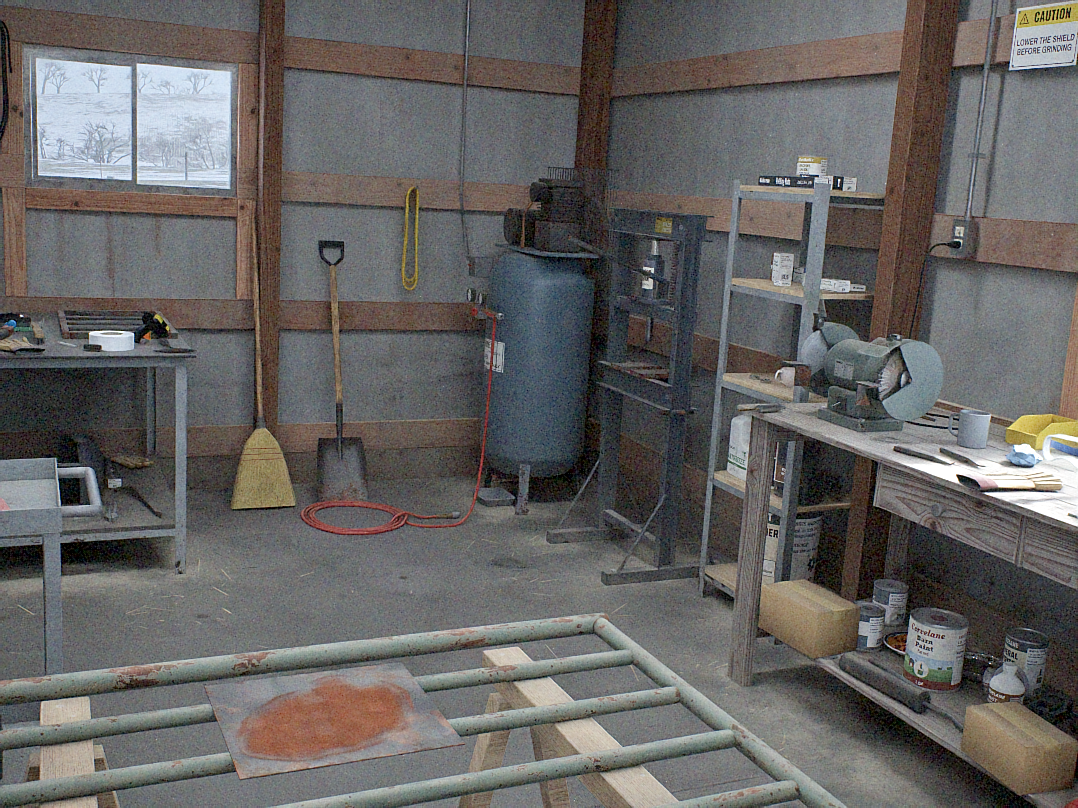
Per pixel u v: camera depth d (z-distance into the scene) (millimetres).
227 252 5454
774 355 4710
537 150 5979
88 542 4717
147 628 3890
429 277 5877
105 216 5209
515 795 2983
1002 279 3640
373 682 1858
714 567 4512
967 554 3800
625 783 1650
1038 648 3168
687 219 4402
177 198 5280
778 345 4733
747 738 1751
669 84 5408
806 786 1621
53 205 5079
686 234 4425
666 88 5434
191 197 5303
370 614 4138
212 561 4584
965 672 3316
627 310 4867
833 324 3535
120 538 4308
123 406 5400
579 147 5976
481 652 3867
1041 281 3501
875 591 3748
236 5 5259
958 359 3819
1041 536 2599
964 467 2966
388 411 5928
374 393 5879
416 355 5930
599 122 5947
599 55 5876
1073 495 2742
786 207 4597
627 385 4860
